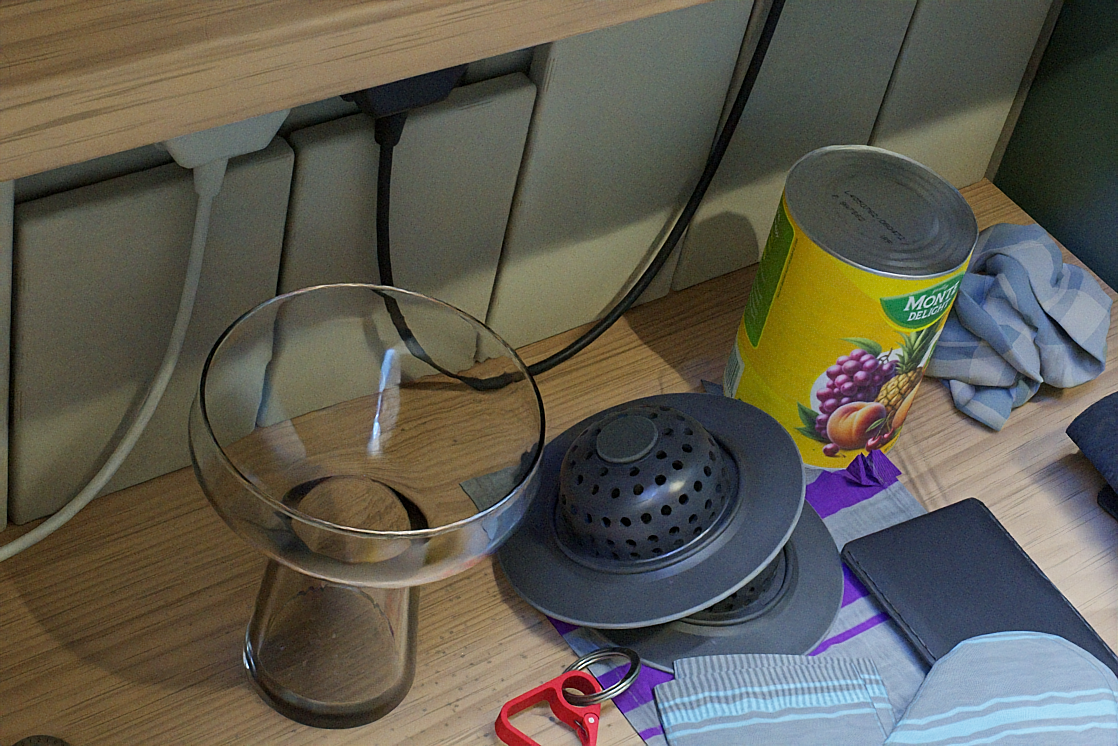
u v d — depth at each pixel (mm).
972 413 833
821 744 683
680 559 689
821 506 779
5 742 611
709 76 779
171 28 397
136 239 632
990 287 835
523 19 451
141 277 643
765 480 715
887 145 897
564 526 718
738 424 742
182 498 706
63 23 390
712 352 835
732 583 680
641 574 690
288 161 656
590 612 684
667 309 850
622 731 675
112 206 617
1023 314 829
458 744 654
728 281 873
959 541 765
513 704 656
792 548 753
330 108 678
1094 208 944
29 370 635
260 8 409
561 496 706
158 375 663
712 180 824
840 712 696
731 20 766
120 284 639
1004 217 959
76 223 611
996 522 782
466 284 758
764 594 731
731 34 771
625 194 790
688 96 778
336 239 695
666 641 705
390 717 656
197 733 632
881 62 852
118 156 628
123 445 668
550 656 692
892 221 761
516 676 682
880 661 725
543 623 703
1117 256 940
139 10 399
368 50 425
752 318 786
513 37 452
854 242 746
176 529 695
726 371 815
